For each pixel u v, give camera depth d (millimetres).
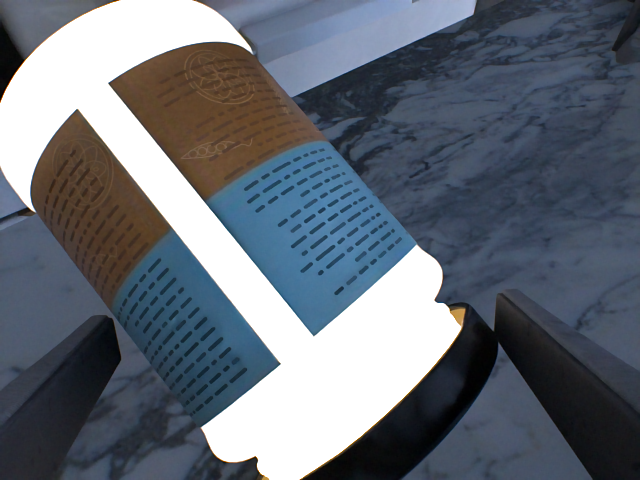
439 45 313
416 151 253
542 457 163
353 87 286
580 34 322
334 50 565
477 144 256
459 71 296
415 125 265
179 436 166
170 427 168
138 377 179
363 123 266
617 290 202
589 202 232
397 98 280
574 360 70
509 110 273
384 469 72
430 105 276
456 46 313
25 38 423
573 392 70
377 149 254
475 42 316
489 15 336
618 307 197
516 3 346
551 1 348
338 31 495
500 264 210
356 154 251
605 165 247
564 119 269
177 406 173
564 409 73
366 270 80
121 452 163
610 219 225
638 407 58
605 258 212
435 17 632
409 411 74
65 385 76
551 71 296
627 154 252
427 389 75
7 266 209
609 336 189
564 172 244
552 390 76
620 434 59
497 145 256
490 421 170
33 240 217
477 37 319
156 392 176
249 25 466
